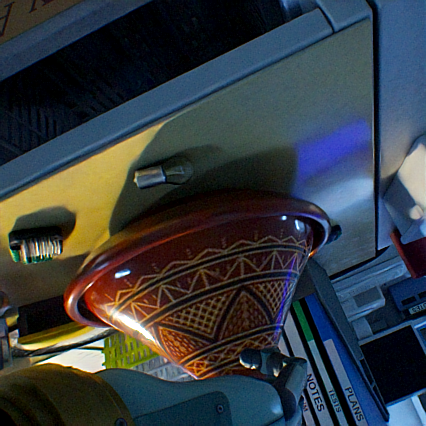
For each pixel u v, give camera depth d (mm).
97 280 363
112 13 363
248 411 161
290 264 407
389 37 302
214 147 336
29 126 511
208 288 358
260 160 381
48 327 467
